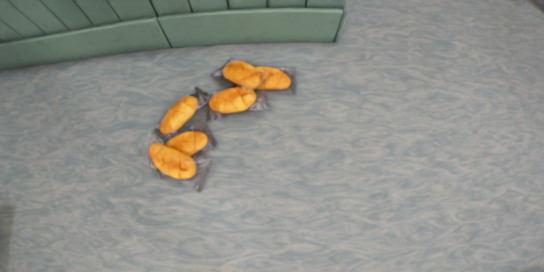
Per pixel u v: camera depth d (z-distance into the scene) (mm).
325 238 601
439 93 730
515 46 805
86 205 617
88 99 723
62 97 727
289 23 696
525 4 886
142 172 651
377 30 803
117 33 677
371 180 646
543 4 892
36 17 578
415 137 683
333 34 742
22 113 710
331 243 597
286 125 694
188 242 596
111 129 690
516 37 820
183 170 601
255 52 770
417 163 659
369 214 618
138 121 698
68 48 706
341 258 584
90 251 577
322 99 719
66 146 672
